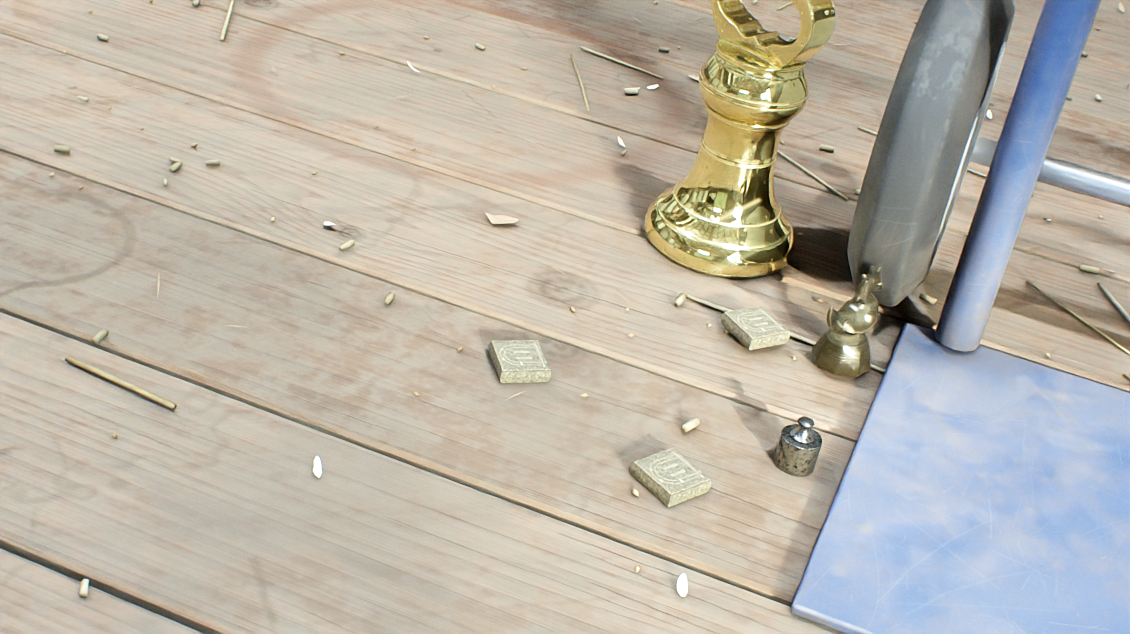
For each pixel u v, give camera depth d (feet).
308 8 3.802
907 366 2.697
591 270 2.885
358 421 2.367
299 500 2.184
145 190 2.893
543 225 3.010
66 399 2.305
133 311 2.536
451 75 3.581
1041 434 2.573
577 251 2.940
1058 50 2.430
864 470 2.411
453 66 3.623
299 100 3.339
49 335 2.441
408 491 2.238
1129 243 3.336
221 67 3.427
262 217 2.871
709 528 2.269
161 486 2.166
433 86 3.511
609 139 3.405
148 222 2.792
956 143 2.537
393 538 2.144
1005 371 2.731
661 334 2.723
